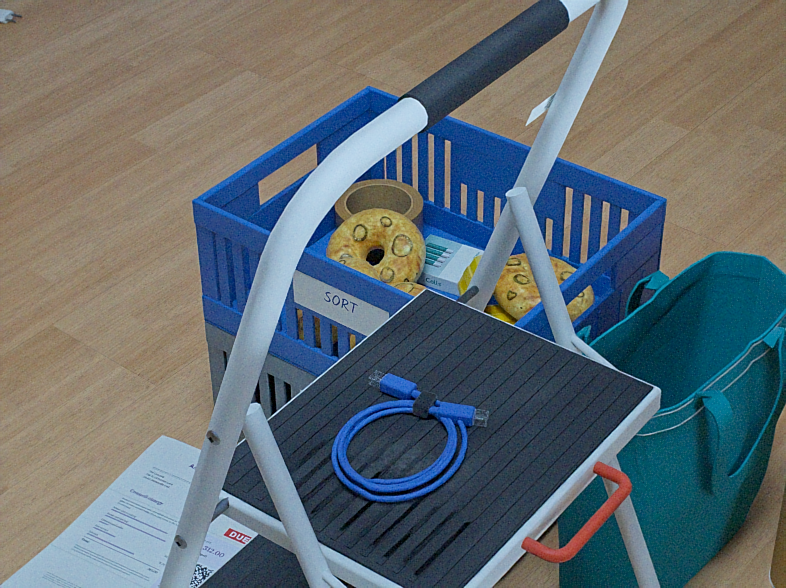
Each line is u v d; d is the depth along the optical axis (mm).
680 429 1576
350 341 1781
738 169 2418
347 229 1888
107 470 1932
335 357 1762
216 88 2625
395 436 1308
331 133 1926
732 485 1687
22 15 2831
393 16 2807
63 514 1875
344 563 1208
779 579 1756
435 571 1195
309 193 986
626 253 1734
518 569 1799
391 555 1207
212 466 1157
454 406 1318
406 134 1023
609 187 1801
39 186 2409
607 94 2593
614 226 1826
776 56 2681
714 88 2603
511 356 1386
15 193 2396
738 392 1642
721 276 1762
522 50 1099
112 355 2100
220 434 1130
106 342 2121
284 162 1873
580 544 1228
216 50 2722
